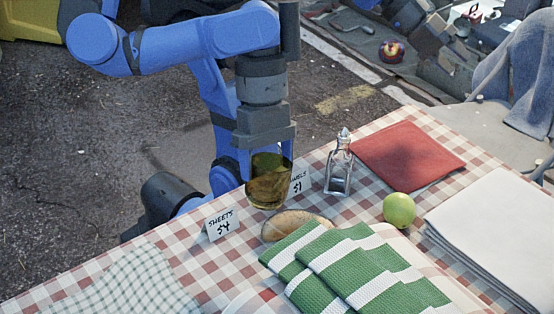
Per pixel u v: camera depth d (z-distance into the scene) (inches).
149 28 39.22
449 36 52.14
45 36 122.43
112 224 87.69
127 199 91.62
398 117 59.83
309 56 124.23
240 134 40.74
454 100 113.45
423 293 38.26
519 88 79.71
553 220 48.62
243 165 41.82
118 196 92.05
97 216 88.80
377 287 37.65
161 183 73.85
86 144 101.13
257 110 40.28
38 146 100.41
